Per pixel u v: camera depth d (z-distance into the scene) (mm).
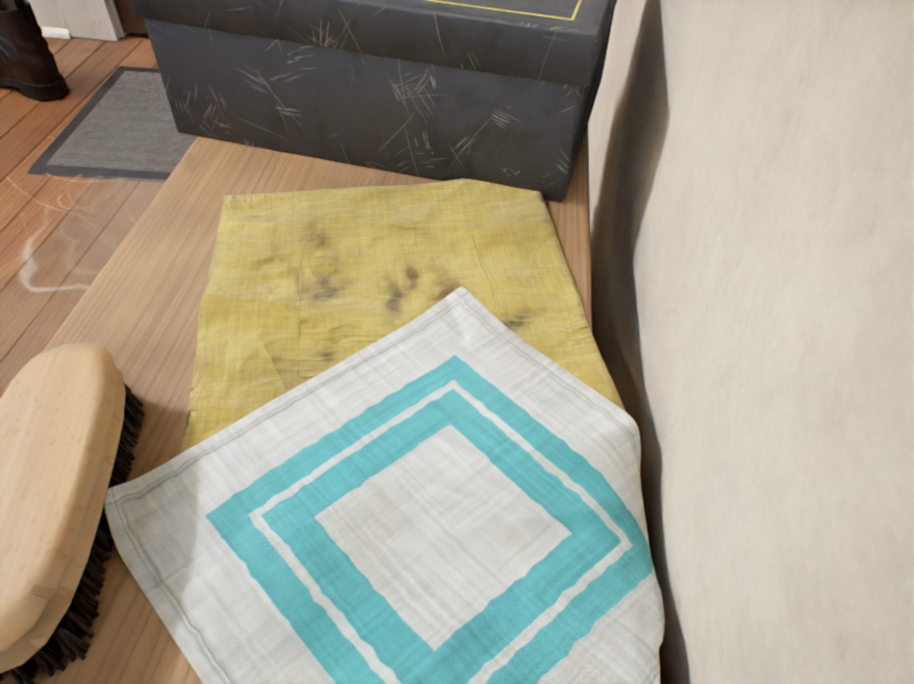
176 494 356
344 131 550
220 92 557
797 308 235
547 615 318
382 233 509
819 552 204
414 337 435
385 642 307
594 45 450
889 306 180
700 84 401
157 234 503
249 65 532
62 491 306
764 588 240
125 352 424
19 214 1283
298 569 328
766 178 278
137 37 1795
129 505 346
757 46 307
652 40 579
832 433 203
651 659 302
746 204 298
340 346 430
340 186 550
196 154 576
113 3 1736
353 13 477
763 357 261
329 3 477
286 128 563
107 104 1552
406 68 499
